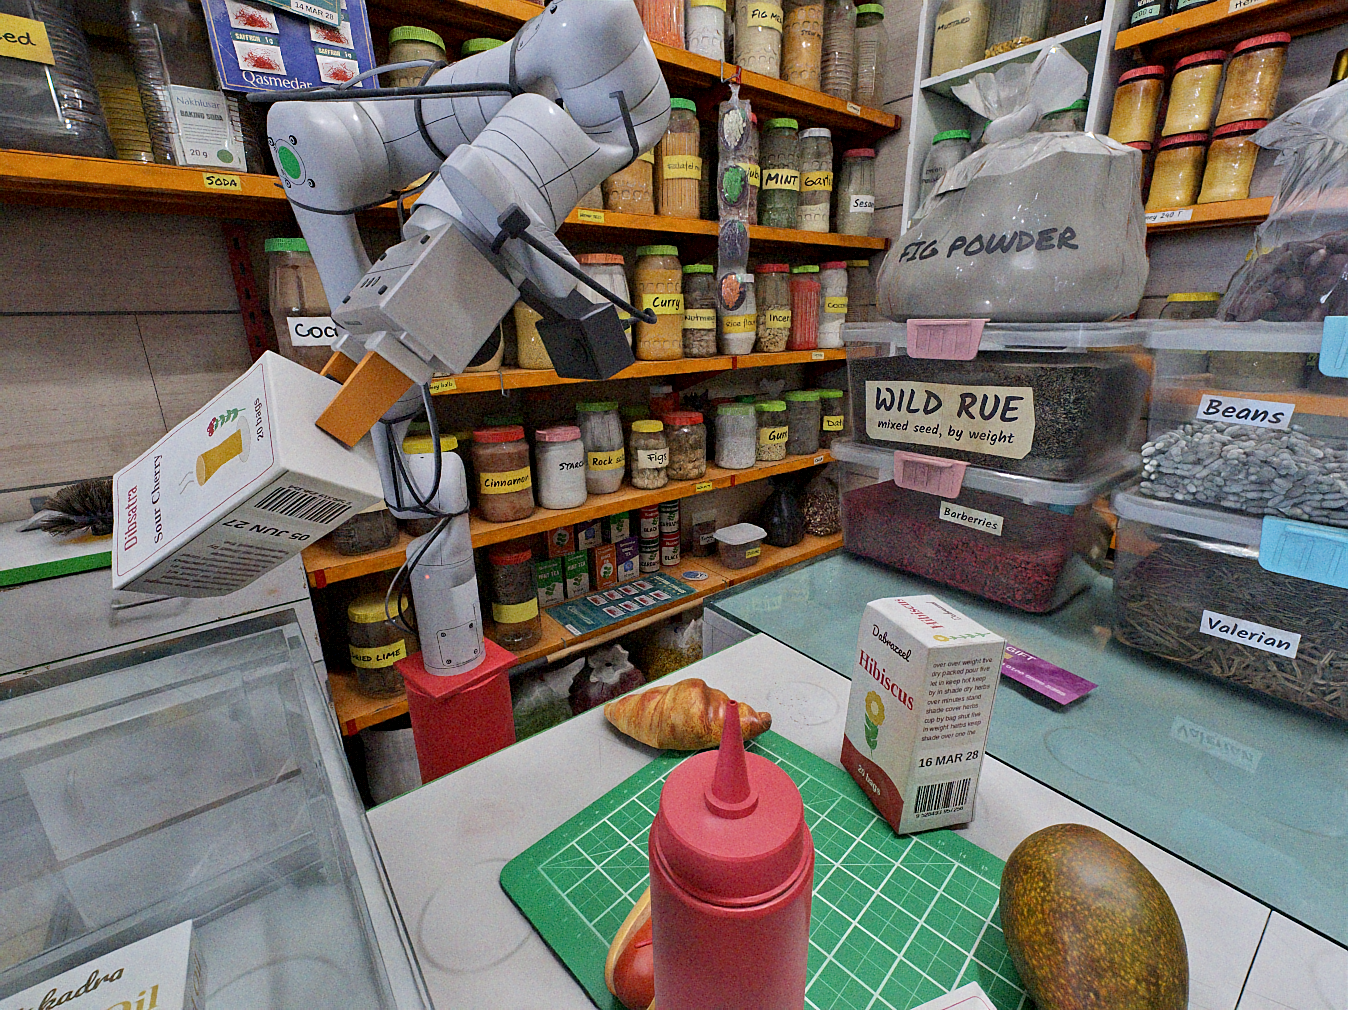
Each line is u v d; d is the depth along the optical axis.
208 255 1.253
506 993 0.297
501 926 0.330
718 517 2.352
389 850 0.378
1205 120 1.278
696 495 2.253
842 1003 0.286
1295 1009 0.284
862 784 0.409
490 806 0.411
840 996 0.289
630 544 1.991
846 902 0.335
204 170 0.984
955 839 0.373
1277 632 0.488
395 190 0.602
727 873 0.167
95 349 1.182
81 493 1.034
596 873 0.355
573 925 0.325
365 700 1.402
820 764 0.437
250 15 0.962
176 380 1.267
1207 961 0.306
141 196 1.080
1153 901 0.258
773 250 2.165
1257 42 1.185
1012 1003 0.284
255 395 0.306
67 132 0.893
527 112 0.364
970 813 0.383
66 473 1.197
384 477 0.783
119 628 1.037
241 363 1.327
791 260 2.275
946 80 1.647
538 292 0.402
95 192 1.044
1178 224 1.398
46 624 0.979
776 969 0.177
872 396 0.743
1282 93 1.360
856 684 0.416
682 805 0.184
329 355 1.163
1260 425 0.472
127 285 1.189
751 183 1.703
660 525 2.072
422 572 0.846
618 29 0.373
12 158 0.858
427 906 0.342
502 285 0.340
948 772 0.369
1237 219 1.320
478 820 0.400
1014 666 0.560
